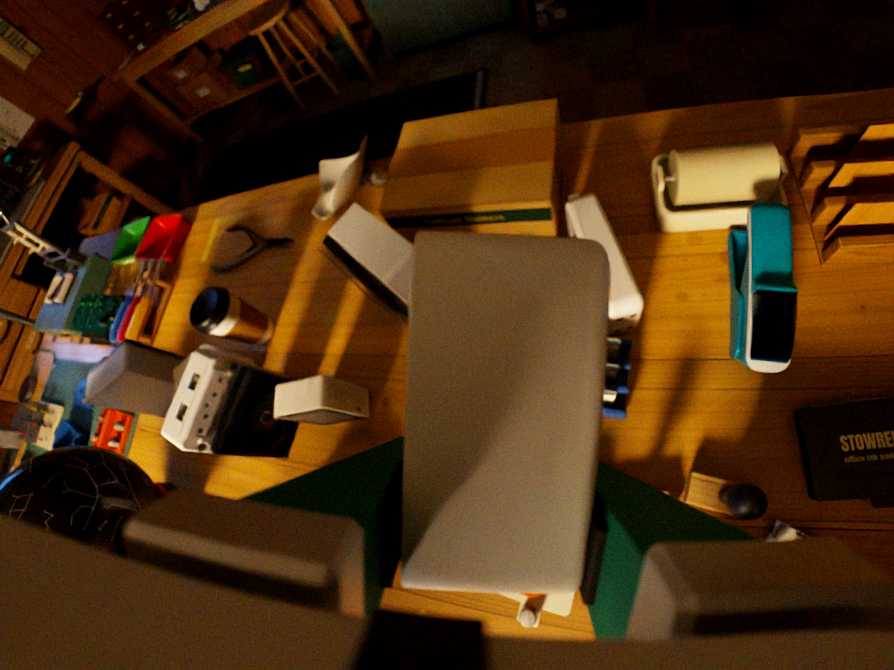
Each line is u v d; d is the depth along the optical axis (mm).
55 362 795
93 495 334
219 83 2545
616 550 55
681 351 342
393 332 466
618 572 53
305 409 362
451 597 333
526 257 62
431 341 62
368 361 464
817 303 309
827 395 282
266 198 677
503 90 1849
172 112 2671
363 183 590
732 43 1471
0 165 1527
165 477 520
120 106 2364
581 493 62
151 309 681
